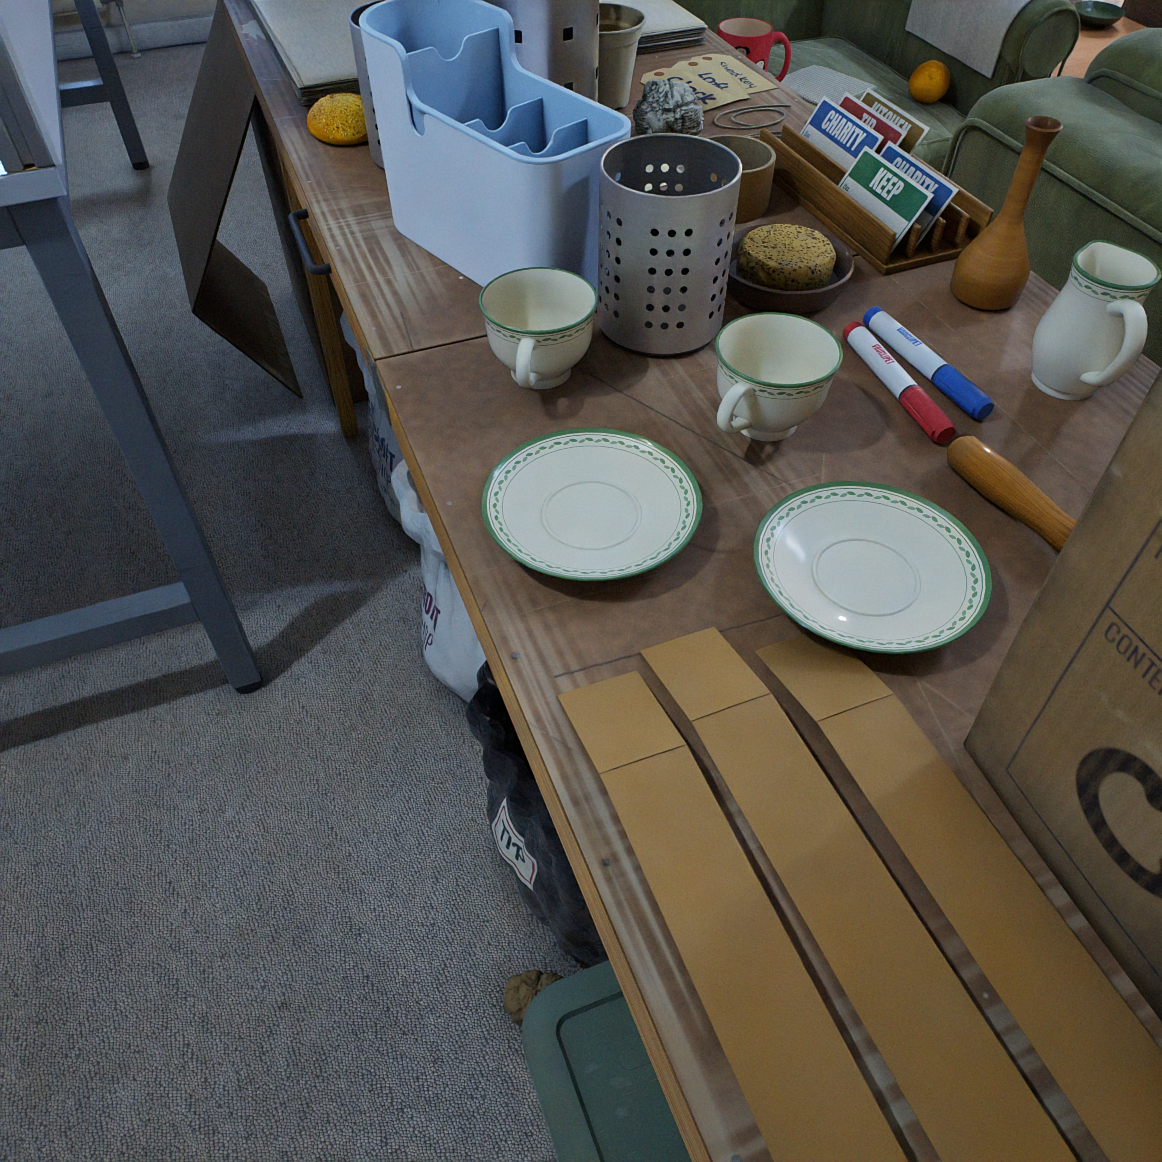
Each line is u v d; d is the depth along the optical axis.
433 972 1.152
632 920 0.442
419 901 1.211
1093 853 0.422
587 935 1.026
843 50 1.927
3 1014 1.118
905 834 0.453
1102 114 0.894
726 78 1.093
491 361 0.732
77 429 1.831
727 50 1.158
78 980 1.144
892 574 0.577
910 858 0.445
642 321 0.711
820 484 0.610
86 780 1.325
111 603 1.249
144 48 3.111
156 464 1.089
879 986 0.406
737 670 0.524
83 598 1.546
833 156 0.901
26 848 1.257
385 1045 1.097
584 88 0.903
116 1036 1.102
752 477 0.645
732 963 0.412
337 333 1.636
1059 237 0.889
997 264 0.751
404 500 1.240
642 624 0.559
